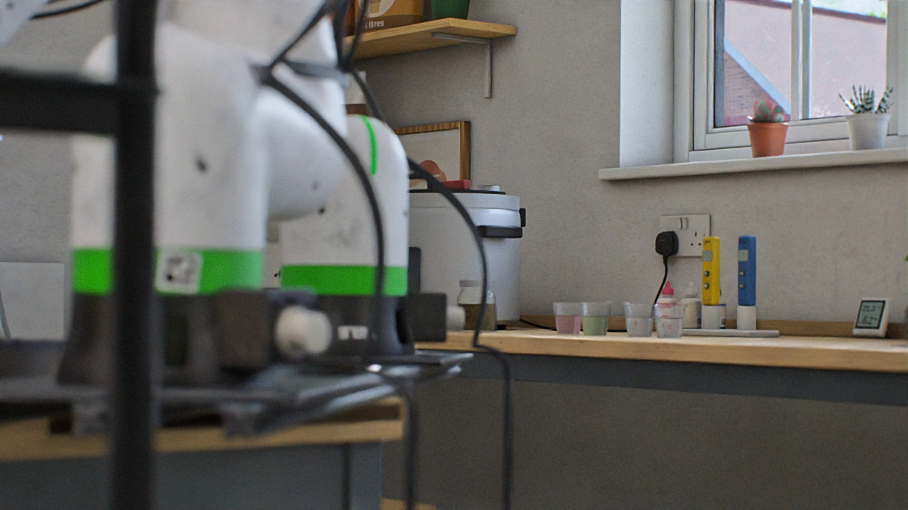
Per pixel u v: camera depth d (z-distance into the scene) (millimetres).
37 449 1364
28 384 1246
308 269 1861
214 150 1233
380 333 1860
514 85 4193
